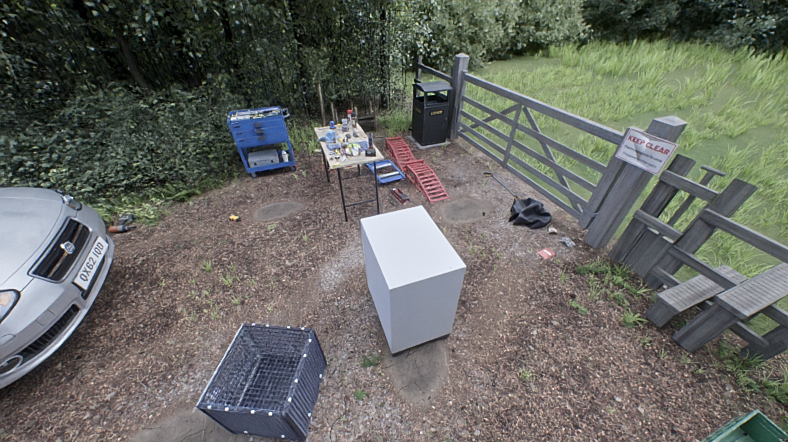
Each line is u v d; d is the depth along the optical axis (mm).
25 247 2004
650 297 2670
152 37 4680
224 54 5511
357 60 6211
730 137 5455
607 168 2879
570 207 3432
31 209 2253
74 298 2134
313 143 5193
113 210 3711
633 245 2827
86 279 2235
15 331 1790
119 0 4554
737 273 2497
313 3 5003
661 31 15451
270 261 3068
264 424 1656
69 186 3672
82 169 3675
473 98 7549
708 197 2178
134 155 3891
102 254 2462
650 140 2406
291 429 1677
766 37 11295
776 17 10579
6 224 2093
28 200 2320
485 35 9844
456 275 1818
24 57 3744
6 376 1859
